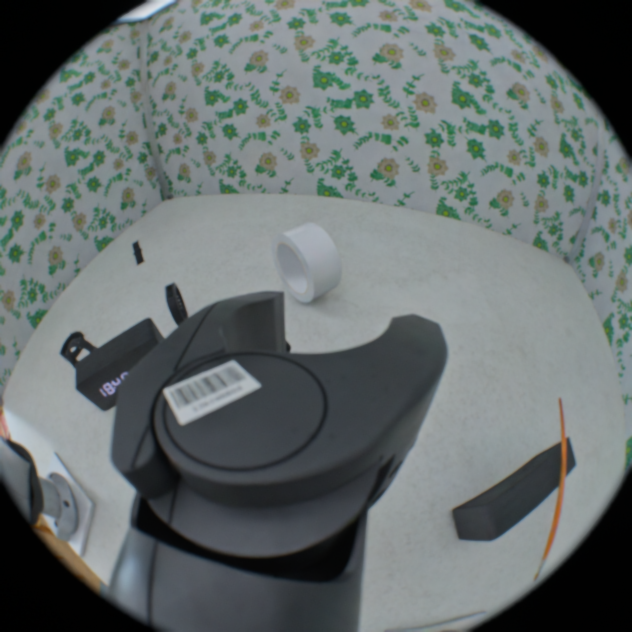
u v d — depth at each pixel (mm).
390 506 192
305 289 378
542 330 323
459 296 386
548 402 233
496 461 201
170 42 303
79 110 262
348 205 628
